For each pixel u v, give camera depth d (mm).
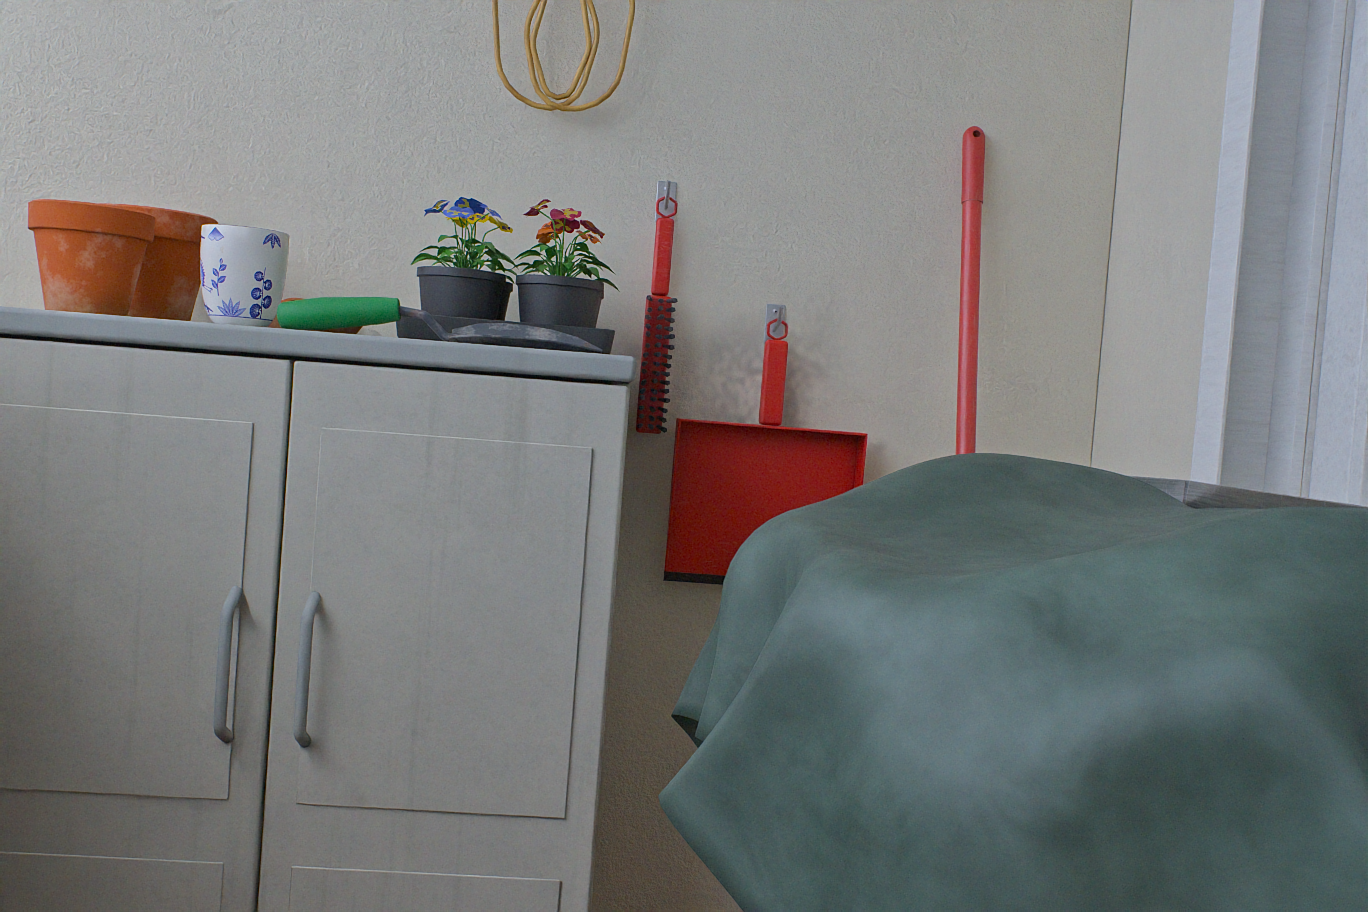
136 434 1240
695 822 816
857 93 1652
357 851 1271
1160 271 1522
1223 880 626
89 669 1246
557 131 1631
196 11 1598
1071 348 1682
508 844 1280
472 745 1271
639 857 1674
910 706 700
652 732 1668
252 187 1611
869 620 740
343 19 1610
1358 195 1136
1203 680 624
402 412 1257
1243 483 1225
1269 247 1218
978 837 652
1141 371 1555
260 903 1268
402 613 1262
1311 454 1181
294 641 1260
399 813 1272
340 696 1261
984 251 1670
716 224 1648
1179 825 631
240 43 1603
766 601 1015
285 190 1613
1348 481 1120
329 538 1255
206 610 1250
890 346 1668
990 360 1676
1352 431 1119
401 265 1626
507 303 1539
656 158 1640
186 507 1245
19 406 1232
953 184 1664
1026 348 1679
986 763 661
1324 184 1172
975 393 1589
